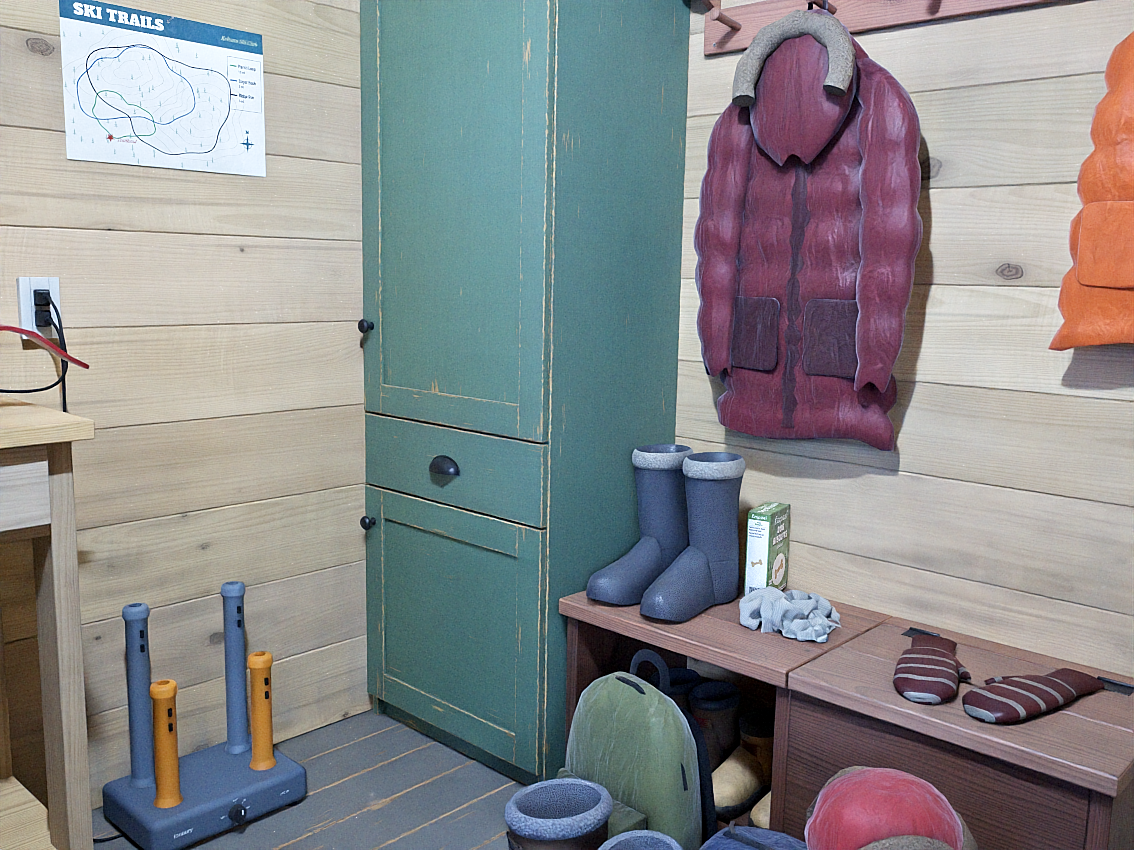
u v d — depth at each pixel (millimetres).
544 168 1990
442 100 2187
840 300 1953
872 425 1968
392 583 2481
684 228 2326
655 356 2305
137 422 2095
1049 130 1775
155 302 2094
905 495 2022
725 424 2182
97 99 1960
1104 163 1623
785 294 2044
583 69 2027
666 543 2168
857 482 2091
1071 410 1794
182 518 2192
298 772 2144
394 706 2581
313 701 2499
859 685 1702
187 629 2230
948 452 1954
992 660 1827
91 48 1941
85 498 2036
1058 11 1747
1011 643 1906
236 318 2230
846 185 1926
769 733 2067
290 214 2297
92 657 2083
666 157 2251
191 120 2100
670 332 2335
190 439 2184
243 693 2204
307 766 2330
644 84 2168
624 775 1748
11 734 1984
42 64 1885
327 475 2452
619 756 1763
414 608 2430
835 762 1729
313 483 2425
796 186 1999
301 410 2380
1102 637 1795
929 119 1917
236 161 2183
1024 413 1850
